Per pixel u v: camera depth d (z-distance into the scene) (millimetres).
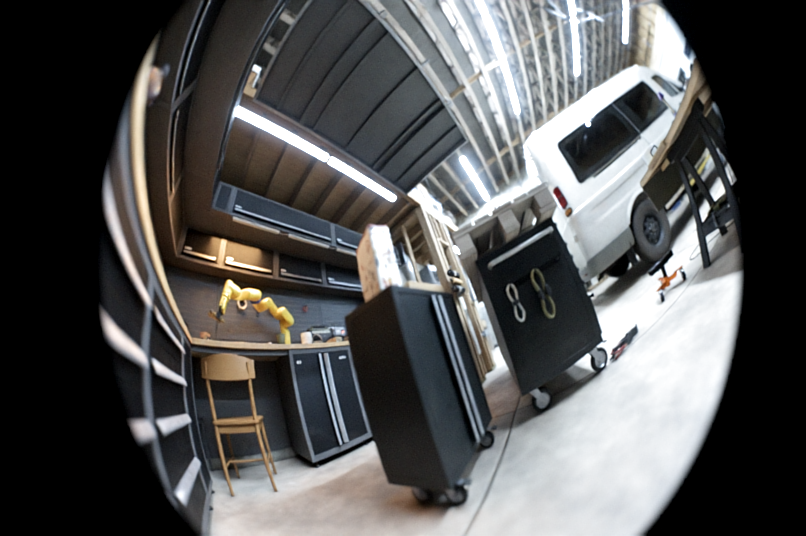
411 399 602
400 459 577
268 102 1166
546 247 1064
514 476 493
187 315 869
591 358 831
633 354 602
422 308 847
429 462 515
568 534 126
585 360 1075
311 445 1058
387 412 649
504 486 465
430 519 419
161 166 354
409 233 4175
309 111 1407
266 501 431
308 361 1432
